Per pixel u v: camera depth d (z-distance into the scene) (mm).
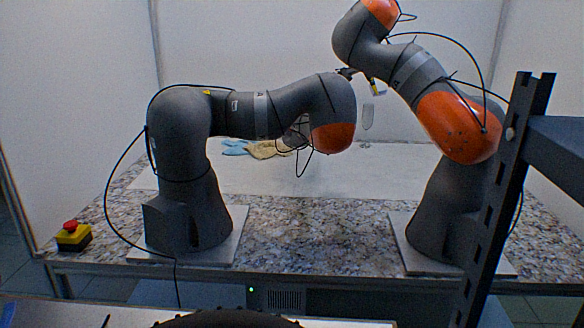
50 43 1049
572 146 262
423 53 945
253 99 931
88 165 1262
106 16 1334
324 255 1037
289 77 1797
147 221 991
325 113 939
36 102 1004
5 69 892
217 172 1519
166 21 1714
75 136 1185
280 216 1221
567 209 1184
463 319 417
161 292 1596
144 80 1668
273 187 1406
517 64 1514
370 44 989
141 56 1628
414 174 1530
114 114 1422
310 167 1578
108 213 1218
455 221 963
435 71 918
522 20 1481
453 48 1699
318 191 1381
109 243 1068
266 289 1445
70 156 1163
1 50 877
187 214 993
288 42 1728
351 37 998
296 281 1001
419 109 928
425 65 927
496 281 946
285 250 1055
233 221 1162
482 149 837
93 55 1265
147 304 1530
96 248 1045
